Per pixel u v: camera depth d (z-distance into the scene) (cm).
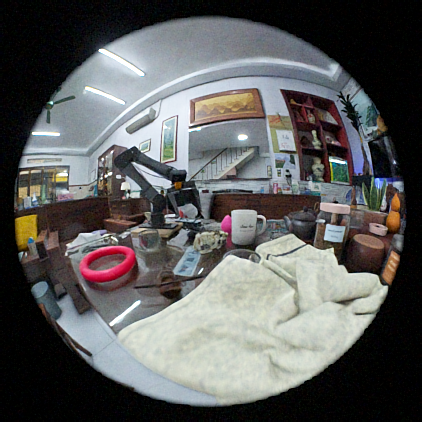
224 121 139.6
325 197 109.8
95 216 93.2
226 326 8.5
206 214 119.4
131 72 76.6
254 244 38.6
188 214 120.9
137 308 12.7
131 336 6.5
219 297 14.2
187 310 12.6
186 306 13.3
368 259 7.2
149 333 7.7
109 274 15.7
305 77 64.0
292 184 112.8
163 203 50.7
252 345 6.6
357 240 11.9
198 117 149.4
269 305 11.2
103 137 235.6
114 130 225.9
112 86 87.9
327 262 10.0
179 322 10.1
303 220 31.0
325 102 74.7
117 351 16.7
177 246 39.1
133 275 21.3
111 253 25.9
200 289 15.4
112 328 6.7
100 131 220.1
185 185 56.3
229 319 9.9
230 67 92.8
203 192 145.2
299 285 9.7
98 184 226.0
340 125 75.1
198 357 5.6
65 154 194.1
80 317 22.8
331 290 6.9
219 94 129.9
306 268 10.3
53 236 34.6
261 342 5.8
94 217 91.9
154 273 23.4
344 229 15.2
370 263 6.5
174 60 79.2
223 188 155.7
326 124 89.7
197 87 139.6
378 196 26.2
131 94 135.6
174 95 155.8
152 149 186.1
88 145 260.2
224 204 135.6
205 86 135.1
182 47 52.7
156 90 140.0
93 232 81.4
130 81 98.0
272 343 5.4
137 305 13.4
